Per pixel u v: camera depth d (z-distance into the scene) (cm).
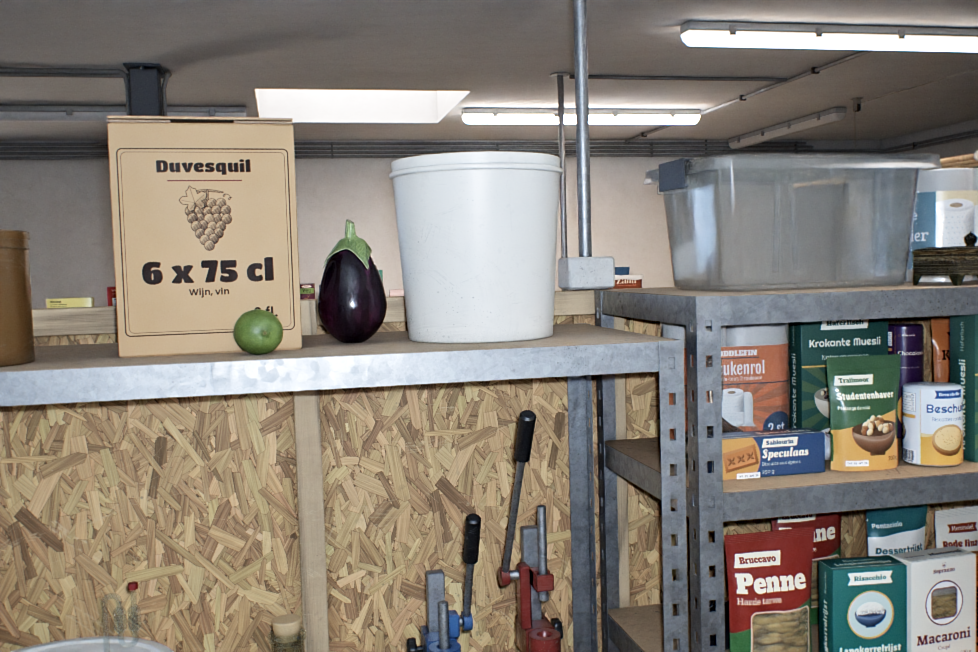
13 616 164.9
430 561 179.5
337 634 176.6
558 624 160.3
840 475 146.3
